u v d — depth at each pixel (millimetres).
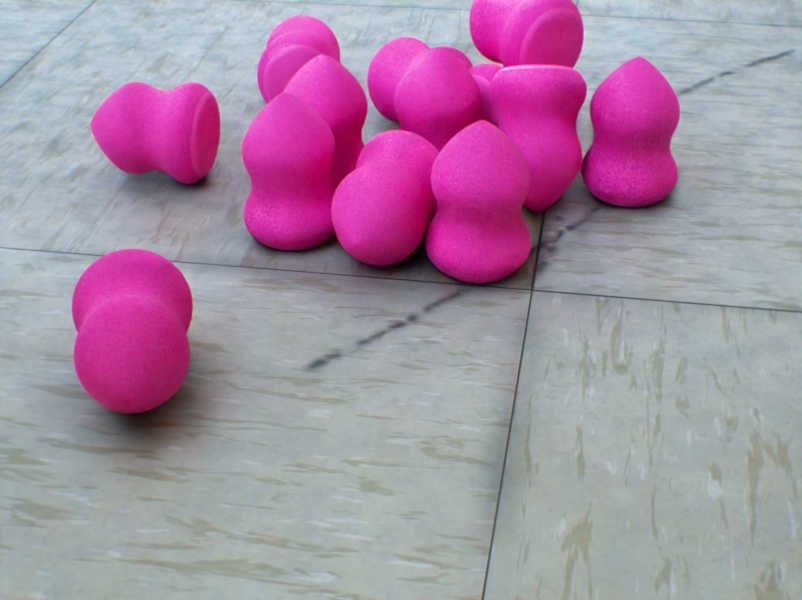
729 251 514
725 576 360
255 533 380
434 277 502
